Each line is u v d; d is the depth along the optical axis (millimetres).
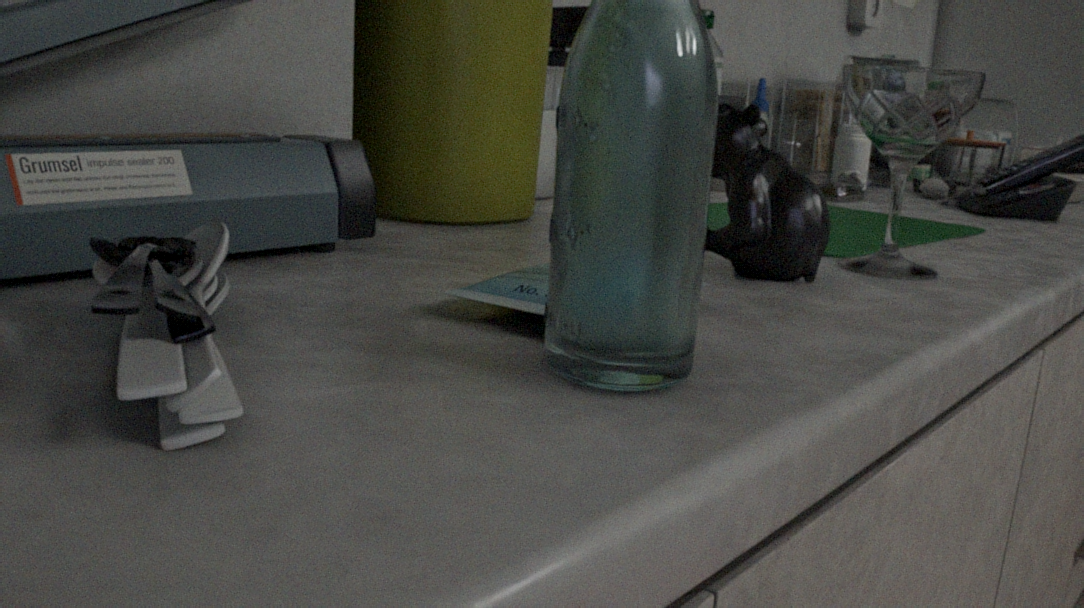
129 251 365
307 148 586
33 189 455
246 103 638
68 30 473
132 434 289
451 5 697
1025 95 1991
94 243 378
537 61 752
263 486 259
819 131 1524
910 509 566
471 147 728
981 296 585
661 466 290
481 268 581
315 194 581
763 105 1402
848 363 416
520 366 384
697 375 386
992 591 829
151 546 222
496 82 725
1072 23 1910
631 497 267
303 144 585
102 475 259
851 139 1247
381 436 301
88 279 492
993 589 831
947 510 638
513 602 220
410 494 260
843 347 443
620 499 265
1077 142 1064
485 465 283
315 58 673
